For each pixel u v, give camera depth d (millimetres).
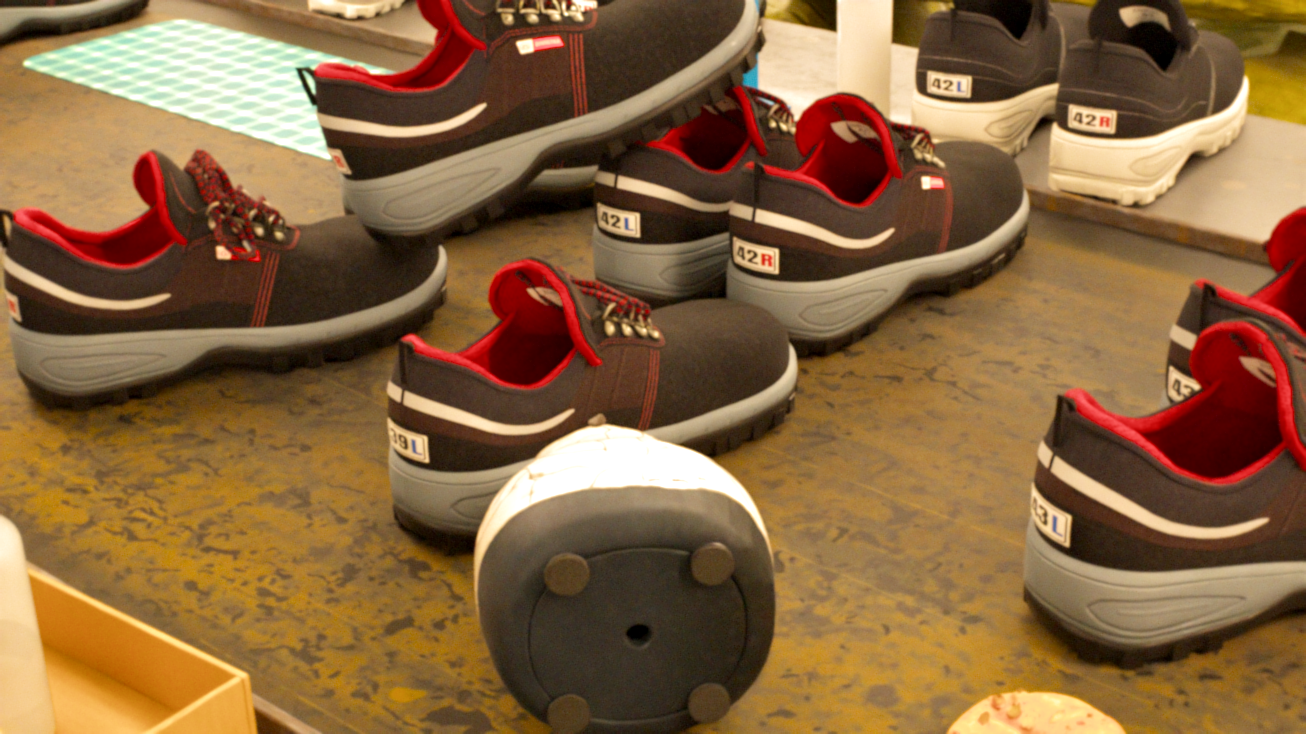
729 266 1303
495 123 1268
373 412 1246
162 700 955
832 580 1047
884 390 1251
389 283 1319
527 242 1500
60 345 1239
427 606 1037
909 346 1309
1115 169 1506
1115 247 1453
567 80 1276
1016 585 1037
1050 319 1341
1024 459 1162
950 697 948
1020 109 1624
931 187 1335
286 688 973
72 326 1236
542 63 1269
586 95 1282
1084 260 1432
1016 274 1413
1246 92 1675
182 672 934
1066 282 1397
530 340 1159
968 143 1463
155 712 951
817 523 1102
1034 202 1540
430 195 1265
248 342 1285
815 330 1284
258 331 1286
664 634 889
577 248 1486
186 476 1177
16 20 2038
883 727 928
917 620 1009
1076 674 962
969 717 891
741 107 1364
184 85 1895
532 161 1284
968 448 1176
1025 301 1369
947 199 1353
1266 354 940
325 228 1337
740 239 1278
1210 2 1972
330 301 1299
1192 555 942
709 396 1161
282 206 1589
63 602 981
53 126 1797
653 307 1356
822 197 1259
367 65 1935
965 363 1283
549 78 1272
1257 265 1413
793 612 1020
